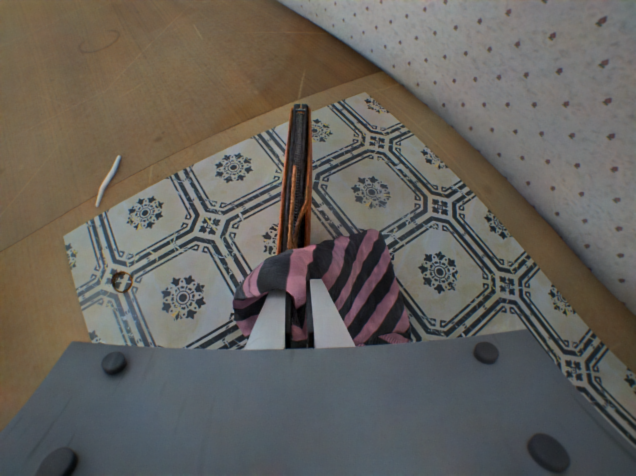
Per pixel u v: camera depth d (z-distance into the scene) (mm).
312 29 469
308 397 59
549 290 265
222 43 447
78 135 356
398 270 274
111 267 271
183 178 317
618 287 267
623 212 236
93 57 446
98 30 493
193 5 525
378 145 341
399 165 329
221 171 321
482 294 264
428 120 369
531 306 258
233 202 304
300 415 55
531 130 280
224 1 530
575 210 275
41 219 297
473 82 312
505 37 252
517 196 319
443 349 68
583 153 244
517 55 252
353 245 218
